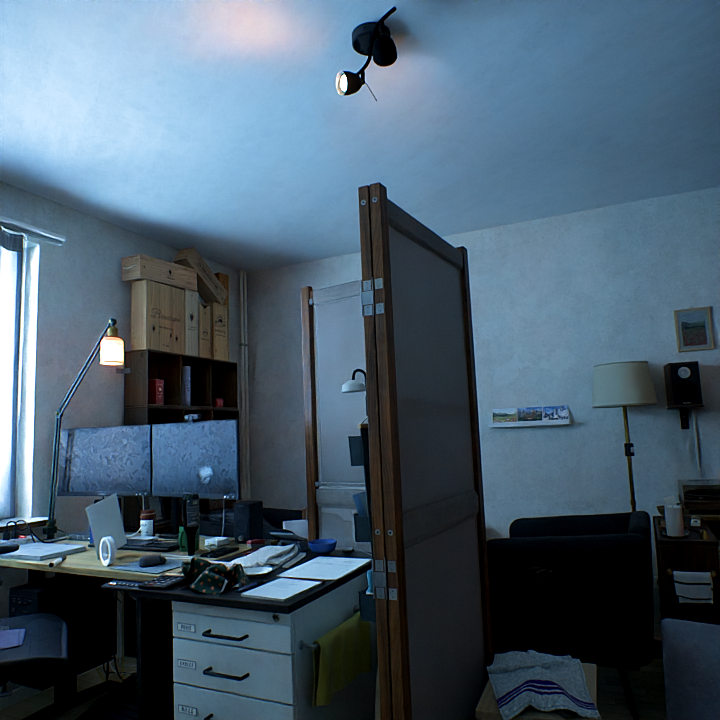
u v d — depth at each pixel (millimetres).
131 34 1834
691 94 2296
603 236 3470
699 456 3144
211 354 3834
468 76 2139
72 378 3079
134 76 2050
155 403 3384
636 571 2240
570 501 3406
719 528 3069
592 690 1586
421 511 1538
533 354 3581
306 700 1549
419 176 2974
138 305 3362
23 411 2891
